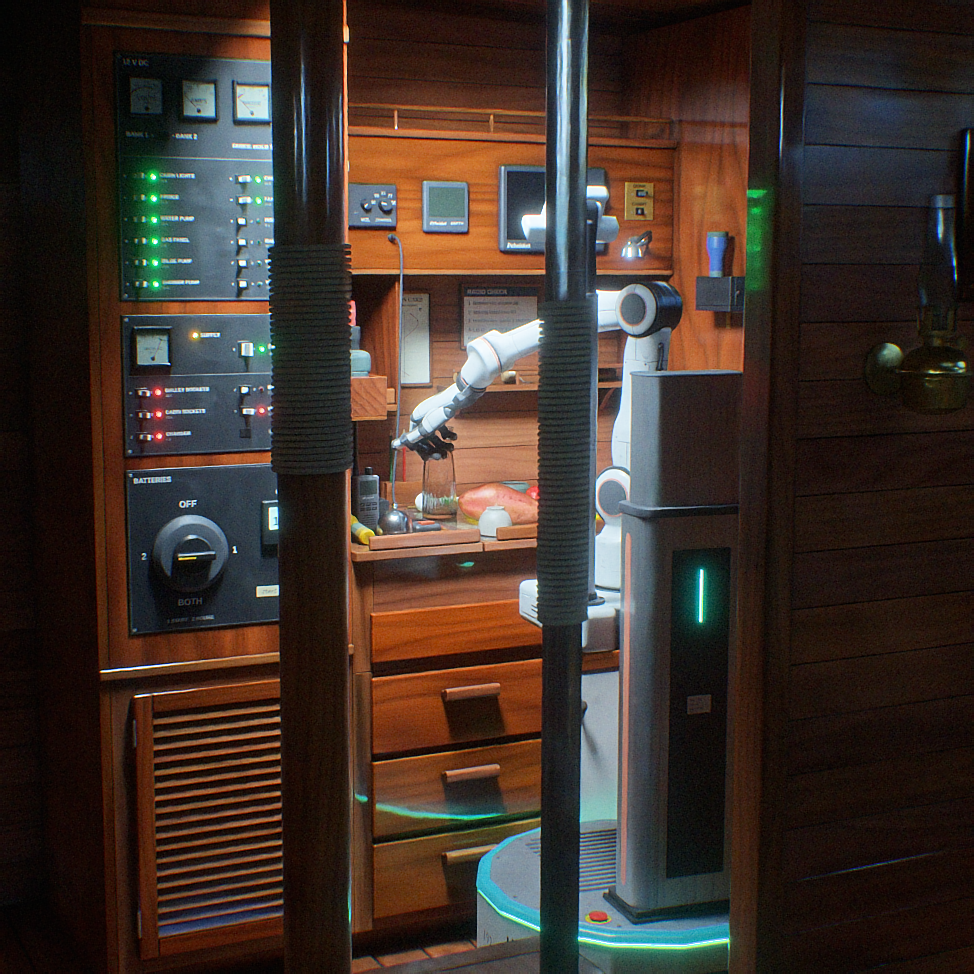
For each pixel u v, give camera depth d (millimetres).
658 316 2952
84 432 3006
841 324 2458
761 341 2421
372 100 3763
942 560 2605
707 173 3726
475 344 3258
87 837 3190
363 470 3867
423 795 3321
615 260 3810
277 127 2053
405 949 3381
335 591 2128
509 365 3277
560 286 1481
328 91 2040
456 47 3840
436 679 3301
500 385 3900
